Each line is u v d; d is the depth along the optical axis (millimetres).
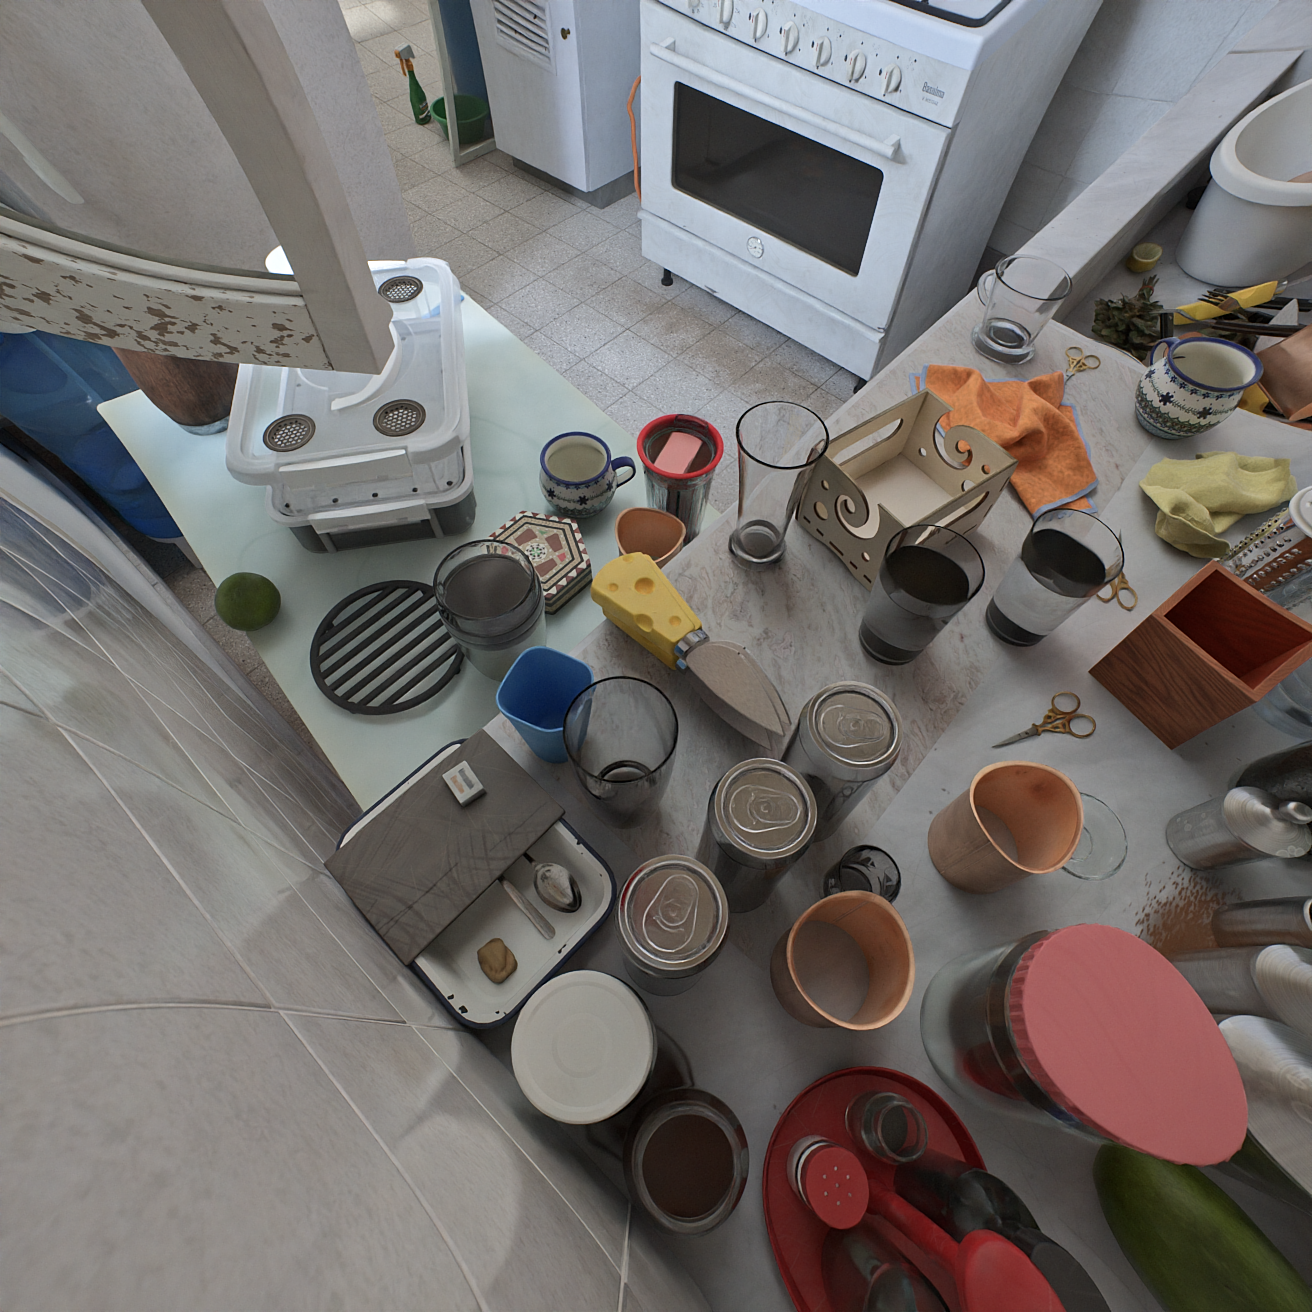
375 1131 213
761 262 2020
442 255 2495
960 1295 299
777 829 412
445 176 2771
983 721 636
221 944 232
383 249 1830
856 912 493
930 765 614
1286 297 1136
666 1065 495
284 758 964
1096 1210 466
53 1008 151
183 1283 131
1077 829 493
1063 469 770
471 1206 229
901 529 617
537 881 545
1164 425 797
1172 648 574
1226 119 1167
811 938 541
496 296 2380
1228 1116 356
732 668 584
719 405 2147
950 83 1423
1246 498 731
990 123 1608
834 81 1601
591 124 2379
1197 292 1191
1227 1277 406
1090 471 766
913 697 645
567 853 551
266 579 823
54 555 639
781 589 700
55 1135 131
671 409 2133
